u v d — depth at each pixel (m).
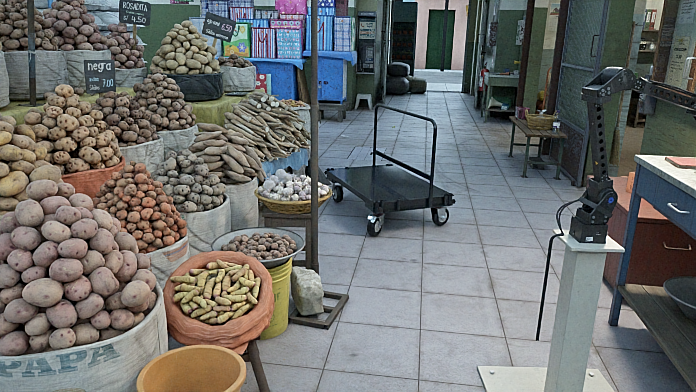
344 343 2.456
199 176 2.836
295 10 8.548
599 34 4.724
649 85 1.713
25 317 1.473
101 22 6.870
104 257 1.636
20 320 1.472
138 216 2.291
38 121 2.597
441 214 3.946
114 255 1.640
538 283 3.105
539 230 3.965
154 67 4.357
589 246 1.781
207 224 2.808
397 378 2.214
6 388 1.489
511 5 9.035
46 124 2.557
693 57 2.951
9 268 1.513
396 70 12.771
